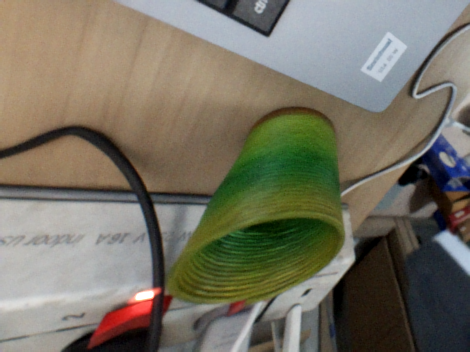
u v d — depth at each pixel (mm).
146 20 74
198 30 68
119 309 76
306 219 99
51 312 69
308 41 82
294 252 87
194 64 86
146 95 85
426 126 162
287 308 131
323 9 78
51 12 66
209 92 94
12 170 82
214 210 60
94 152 89
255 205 58
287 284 77
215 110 98
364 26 87
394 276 1418
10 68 68
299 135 93
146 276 82
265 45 77
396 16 90
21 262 70
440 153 1037
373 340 1318
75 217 85
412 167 1431
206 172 112
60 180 89
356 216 188
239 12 68
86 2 67
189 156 105
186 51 83
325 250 81
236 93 98
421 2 91
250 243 85
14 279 67
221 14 68
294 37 79
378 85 105
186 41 82
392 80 106
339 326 1745
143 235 91
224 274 72
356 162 153
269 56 79
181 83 88
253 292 73
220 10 67
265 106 106
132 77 81
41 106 76
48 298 67
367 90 104
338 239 76
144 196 90
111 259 81
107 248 82
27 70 70
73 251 77
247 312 105
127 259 83
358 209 184
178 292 57
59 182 89
